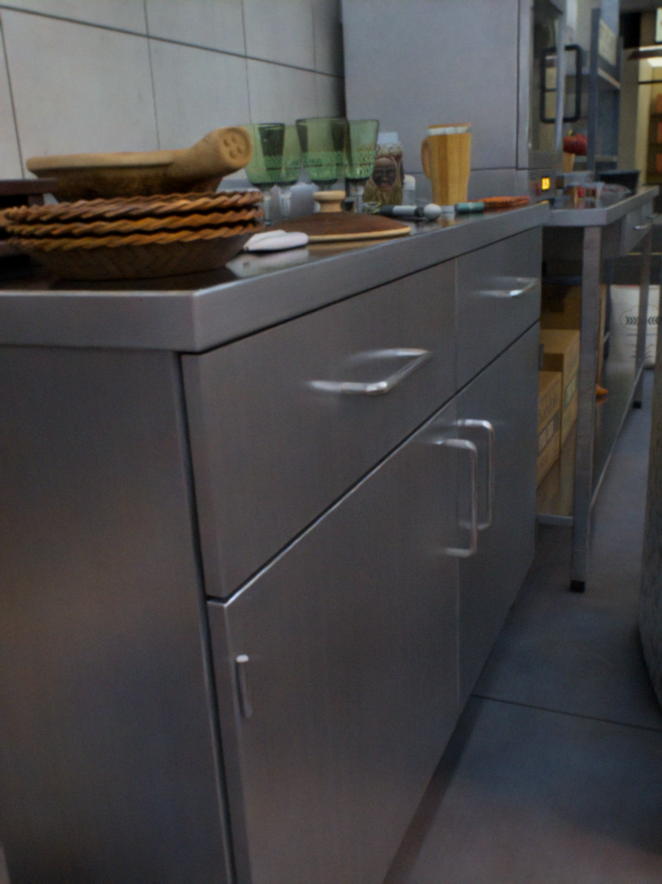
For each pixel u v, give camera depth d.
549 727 1.495
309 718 0.782
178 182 0.862
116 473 0.619
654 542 1.528
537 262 1.641
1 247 0.741
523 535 1.727
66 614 0.685
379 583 0.933
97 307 0.569
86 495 0.637
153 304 0.550
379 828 1.001
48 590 0.685
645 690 1.585
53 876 0.802
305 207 1.381
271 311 0.632
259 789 0.697
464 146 1.372
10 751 0.770
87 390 0.607
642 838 1.236
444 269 1.069
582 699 1.569
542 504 2.000
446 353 1.106
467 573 1.307
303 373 0.714
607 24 3.905
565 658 1.703
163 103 1.318
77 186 0.863
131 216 0.584
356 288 0.780
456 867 1.203
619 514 2.388
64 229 0.582
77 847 0.773
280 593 0.706
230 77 1.491
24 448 0.649
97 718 0.708
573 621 1.840
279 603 0.705
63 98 1.116
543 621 1.847
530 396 1.680
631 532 2.267
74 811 0.759
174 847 0.718
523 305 1.547
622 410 2.725
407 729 1.076
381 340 0.880
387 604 0.964
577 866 1.193
